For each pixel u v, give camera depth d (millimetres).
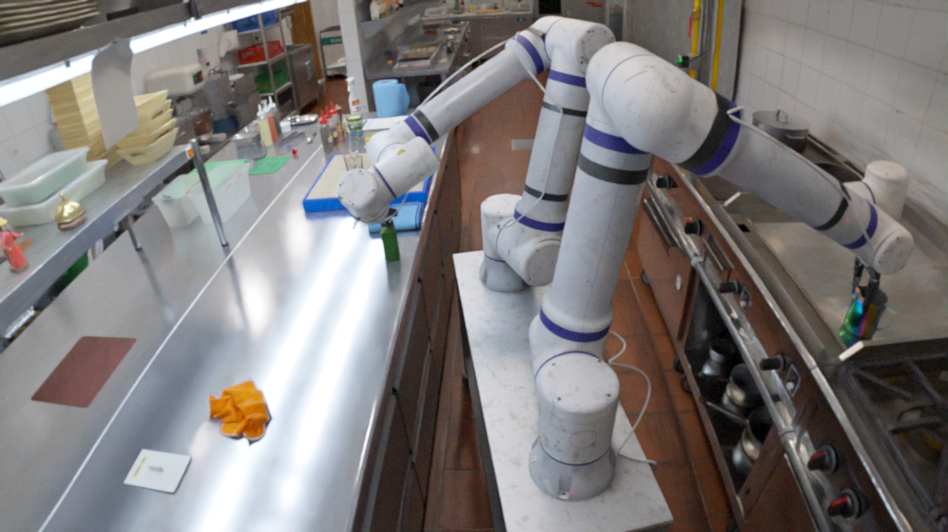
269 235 1889
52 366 1281
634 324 2587
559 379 983
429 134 1347
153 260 1794
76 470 966
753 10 2861
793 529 1069
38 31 644
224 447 1047
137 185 1335
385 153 1263
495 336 1537
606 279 990
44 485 923
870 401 896
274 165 2544
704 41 2218
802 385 1146
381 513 1145
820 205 755
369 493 1104
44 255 1007
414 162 1218
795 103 2529
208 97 4367
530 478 1110
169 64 4214
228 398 1131
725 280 1648
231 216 2050
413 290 1619
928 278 1282
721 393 1854
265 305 1503
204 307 1511
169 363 1291
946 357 964
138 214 3576
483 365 1435
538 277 1502
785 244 1504
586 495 1038
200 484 959
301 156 2630
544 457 1053
